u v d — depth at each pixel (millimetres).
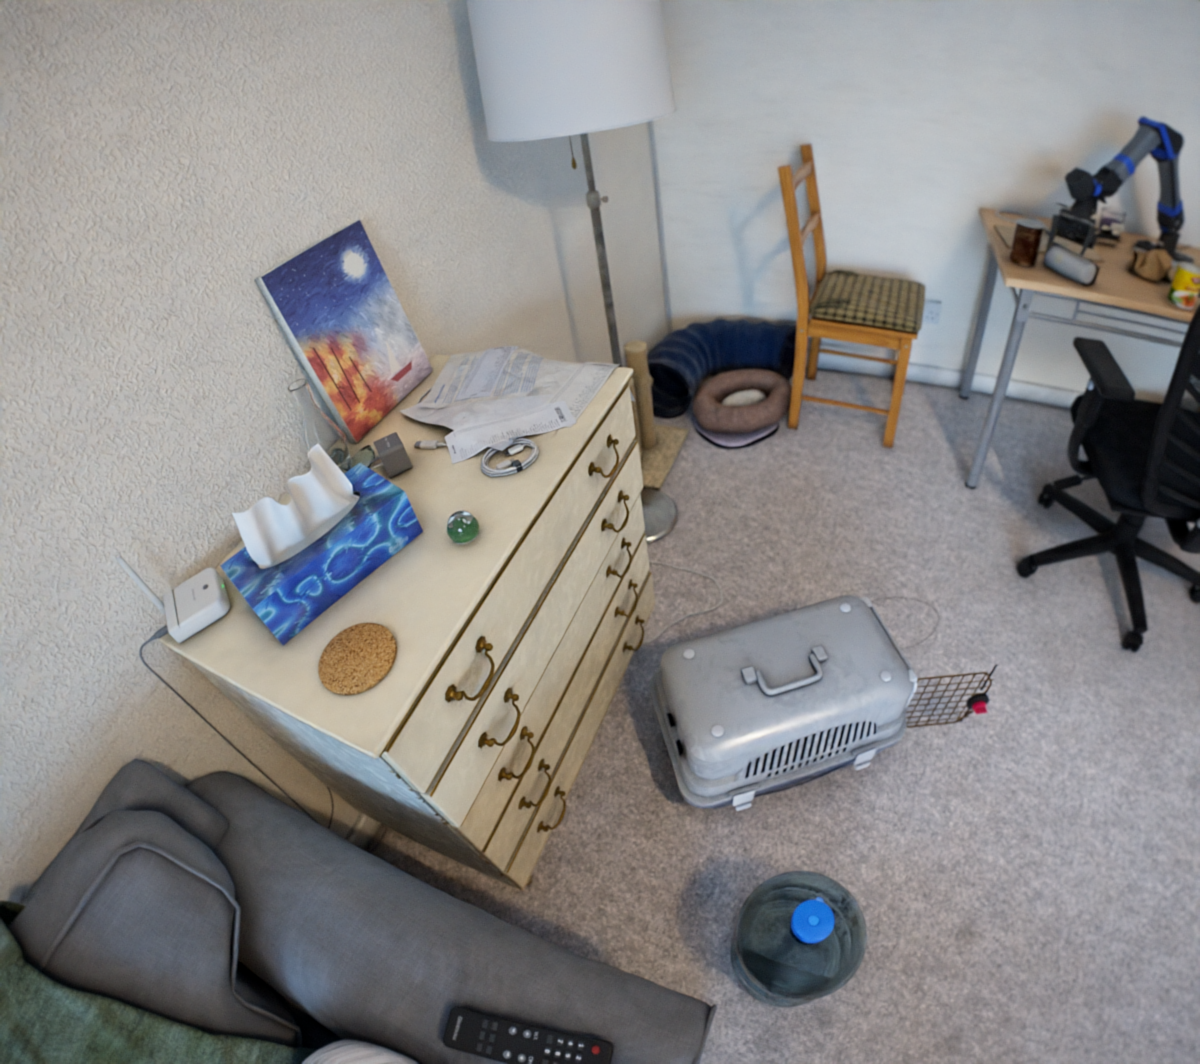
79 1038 387
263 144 754
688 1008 579
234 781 846
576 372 1055
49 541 599
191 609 725
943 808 1171
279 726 813
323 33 775
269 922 639
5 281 487
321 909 652
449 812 743
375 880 703
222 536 855
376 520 747
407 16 917
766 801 1258
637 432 2038
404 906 669
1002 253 1445
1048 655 1383
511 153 1329
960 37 1422
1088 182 1224
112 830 528
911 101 1627
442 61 1036
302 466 985
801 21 1579
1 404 516
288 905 655
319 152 852
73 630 642
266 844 723
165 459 741
